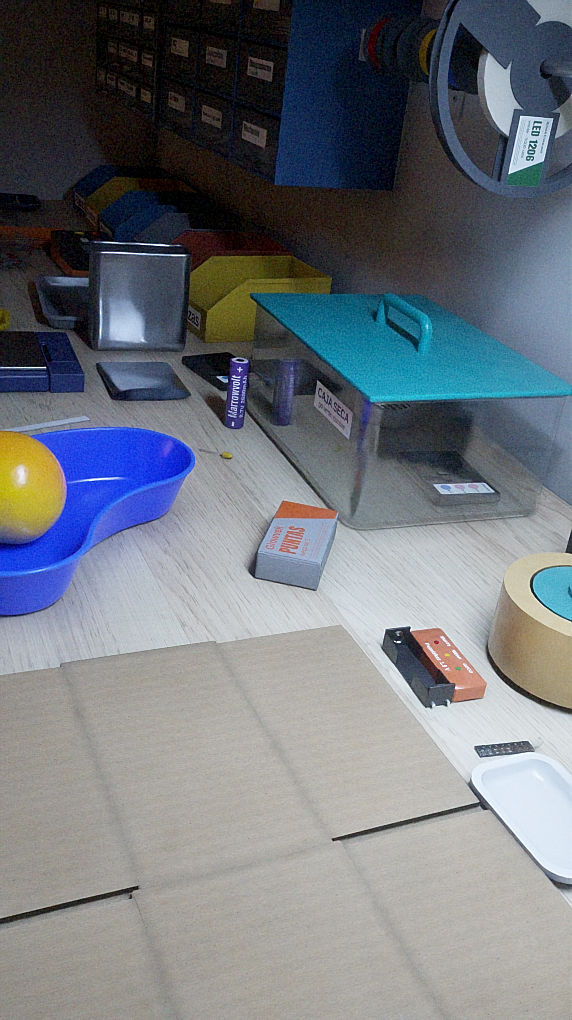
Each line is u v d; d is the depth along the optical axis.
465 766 0.535
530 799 0.515
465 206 0.961
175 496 0.745
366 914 0.431
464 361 0.803
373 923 0.427
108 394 0.961
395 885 0.447
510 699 0.594
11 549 0.679
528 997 0.402
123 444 0.787
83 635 0.603
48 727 0.515
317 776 0.504
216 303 1.121
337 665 0.592
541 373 0.797
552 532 0.801
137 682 0.556
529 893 0.451
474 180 0.708
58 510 0.674
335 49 0.979
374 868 0.454
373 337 0.834
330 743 0.528
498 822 0.490
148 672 0.565
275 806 0.482
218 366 1.063
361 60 0.994
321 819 0.478
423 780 0.511
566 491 0.861
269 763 0.509
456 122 0.963
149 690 0.551
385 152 1.051
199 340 1.143
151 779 0.489
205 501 0.781
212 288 1.222
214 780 0.494
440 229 1.004
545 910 0.444
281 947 0.410
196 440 0.886
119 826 0.460
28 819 0.457
